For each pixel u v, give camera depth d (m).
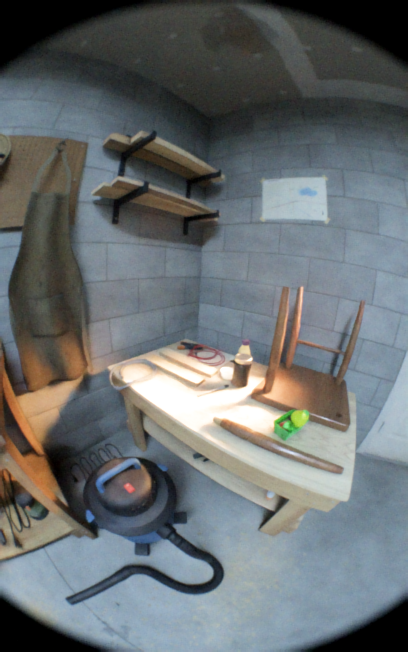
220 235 1.305
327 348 0.802
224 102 0.777
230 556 0.447
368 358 0.873
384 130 0.351
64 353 0.704
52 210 0.505
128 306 1.056
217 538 0.545
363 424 0.921
